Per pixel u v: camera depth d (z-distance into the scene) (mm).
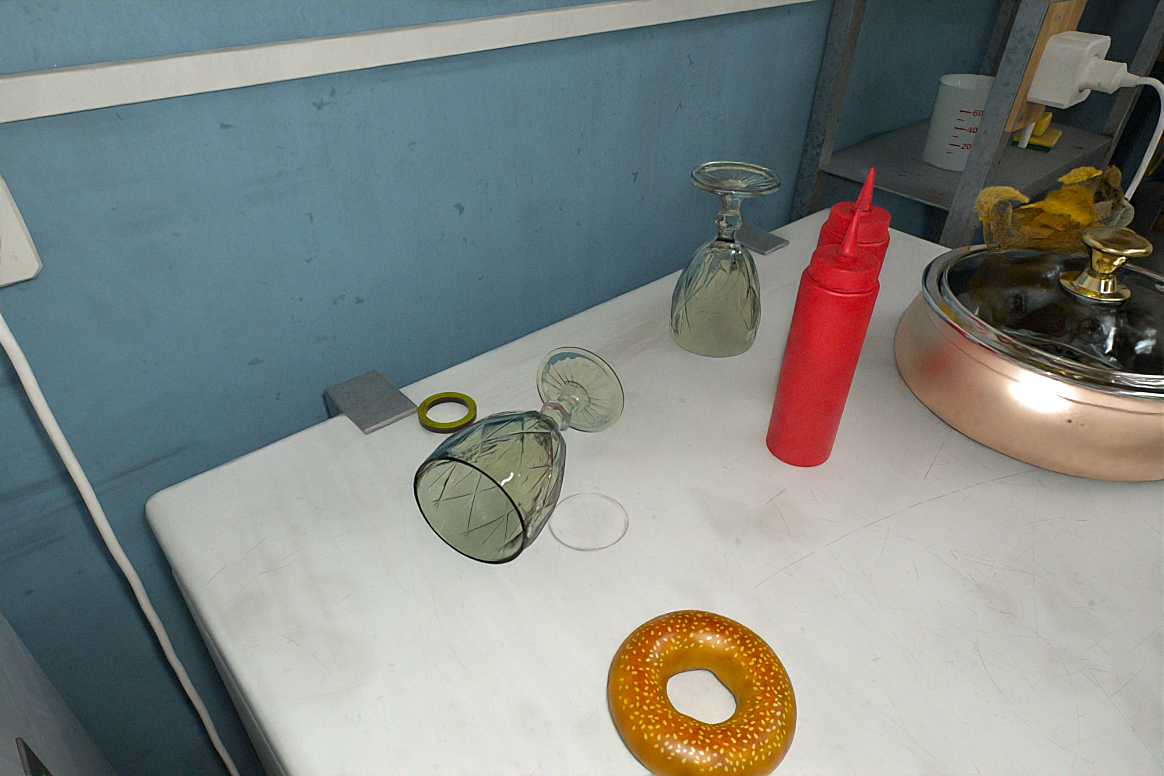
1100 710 421
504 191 765
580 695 421
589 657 442
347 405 627
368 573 489
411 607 468
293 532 517
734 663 409
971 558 512
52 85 464
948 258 691
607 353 712
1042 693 429
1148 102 2108
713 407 646
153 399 619
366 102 622
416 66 637
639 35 789
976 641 457
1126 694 430
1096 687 433
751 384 676
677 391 664
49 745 459
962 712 418
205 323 618
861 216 562
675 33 822
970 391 588
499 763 389
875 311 791
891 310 794
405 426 615
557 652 444
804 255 900
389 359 767
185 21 509
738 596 481
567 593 480
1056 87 838
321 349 706
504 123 725
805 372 535
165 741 805
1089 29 1669
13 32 452
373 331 736
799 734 406
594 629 458
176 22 506
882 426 629
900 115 1261
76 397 577
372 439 600
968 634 461
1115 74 810
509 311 851
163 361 609
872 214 566
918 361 635
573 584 486
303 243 643
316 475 564
